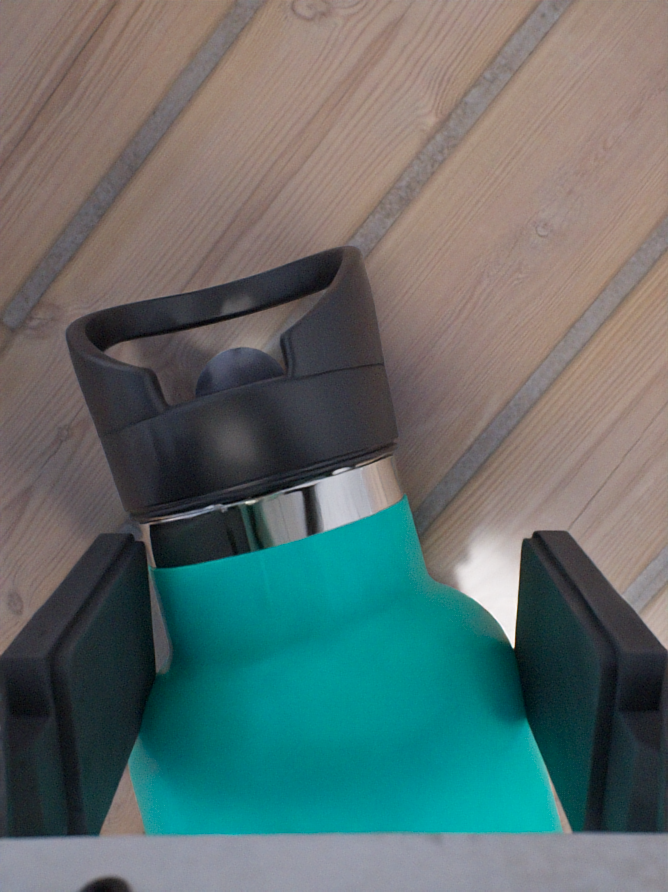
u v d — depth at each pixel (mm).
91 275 161
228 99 157
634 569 168
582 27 155
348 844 52
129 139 158
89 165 159
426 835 53
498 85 156
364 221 160
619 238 159
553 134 157
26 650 85
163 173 159
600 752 89
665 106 156
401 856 51
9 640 171
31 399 165
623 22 154
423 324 162
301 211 159
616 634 87
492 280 161
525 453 165
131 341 163
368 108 157
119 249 161
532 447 165
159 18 155
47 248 161
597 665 87
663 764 70
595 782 90
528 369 163
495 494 166
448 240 160
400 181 158
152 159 158
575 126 157
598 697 87
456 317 162
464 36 155
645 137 157
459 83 156
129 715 111
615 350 162
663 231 159
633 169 158
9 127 158
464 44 155
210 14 155
